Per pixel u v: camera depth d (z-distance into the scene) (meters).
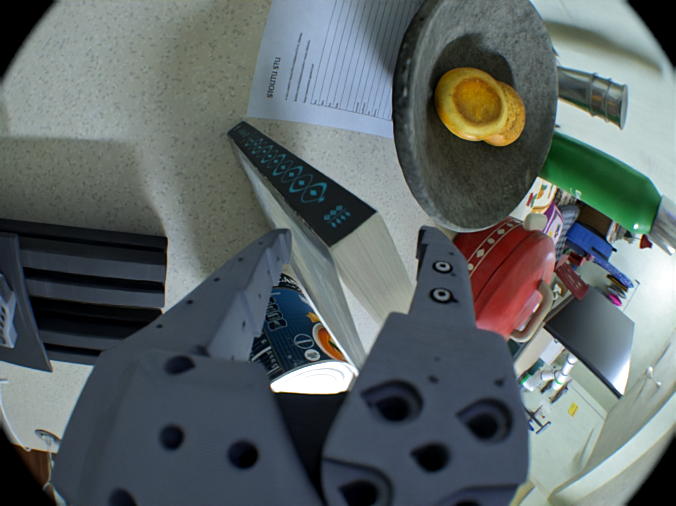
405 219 0.316
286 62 0.174
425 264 0.070
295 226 0.091
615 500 0.849
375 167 0.261
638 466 0.952
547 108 0.258
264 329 0.202
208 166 0.189
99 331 0.167
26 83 0.072
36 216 0.125
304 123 0.208
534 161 0.291
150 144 0.159
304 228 0.078
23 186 0.108
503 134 0.256
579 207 1.636
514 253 0.312
